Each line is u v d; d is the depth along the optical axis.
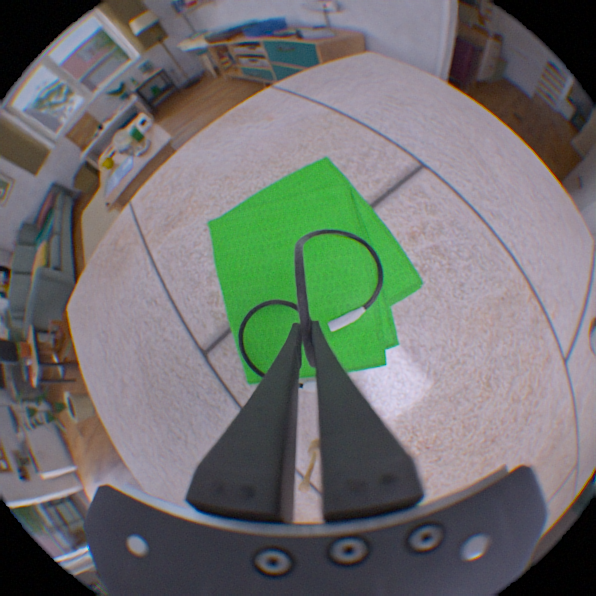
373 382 0.269
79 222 1.745
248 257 0.316
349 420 0.061
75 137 1.193
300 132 0.352
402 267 0.276
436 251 0.276
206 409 0.308
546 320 0.212
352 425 0.058
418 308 0.271
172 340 0.337
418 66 0.620
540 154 0.792
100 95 1.076
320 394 0.076
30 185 1.043
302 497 0.257
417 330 0.268
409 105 0.320
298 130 0.354
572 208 0.197
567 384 0.169
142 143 0.957
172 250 0.364
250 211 0.324
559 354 0.191
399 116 0.320
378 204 0.302
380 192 0.304
